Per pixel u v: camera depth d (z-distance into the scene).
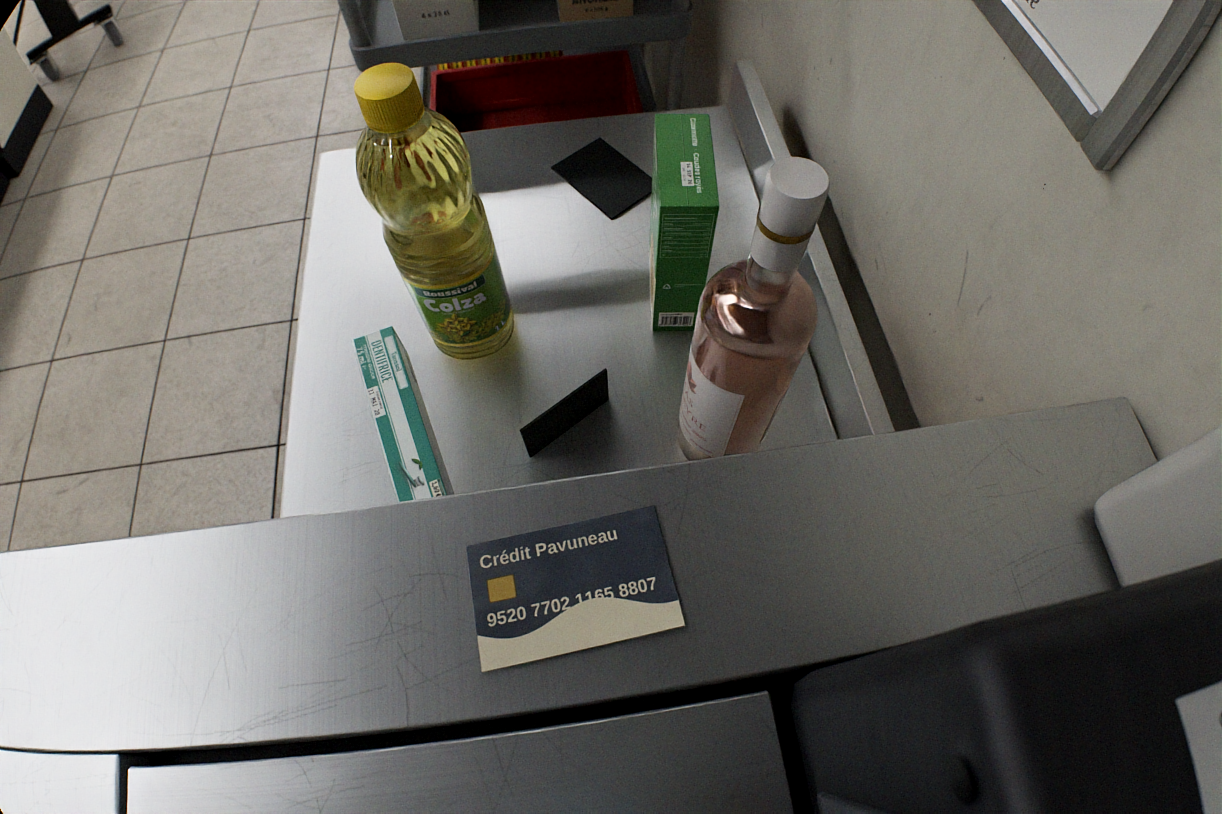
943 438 0.301
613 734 0.244
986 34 0.385
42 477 1.174
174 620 0.260
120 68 1.782
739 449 0.496
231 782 0.233
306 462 0.551
